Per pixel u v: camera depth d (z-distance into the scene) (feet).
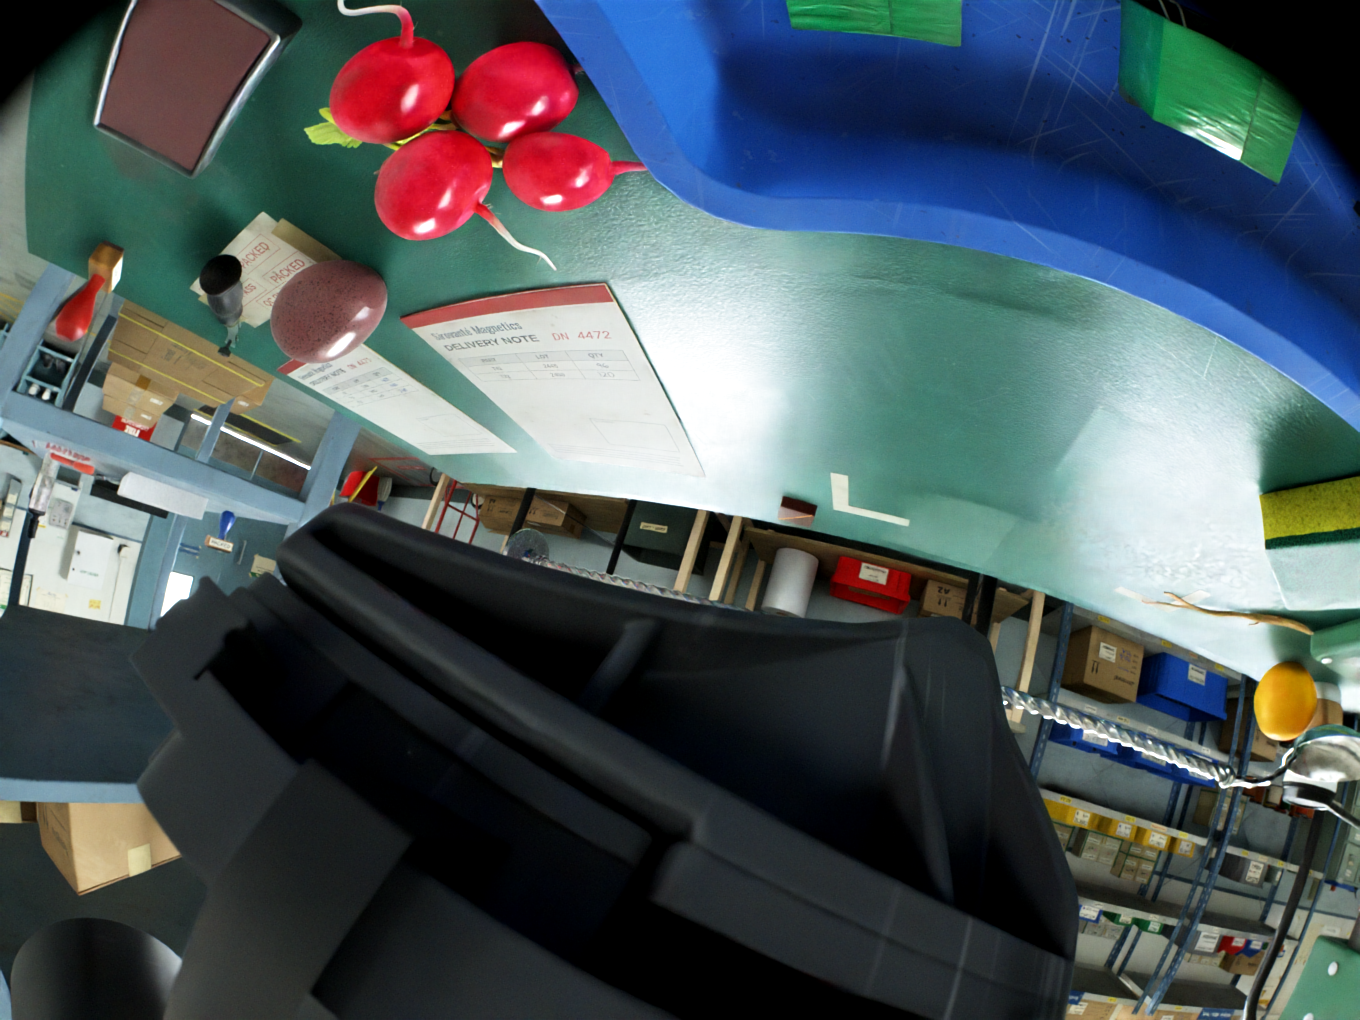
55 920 0.916
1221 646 0.736
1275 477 0.260
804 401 0.756
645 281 0.562
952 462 0.747
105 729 1.271
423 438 1.449
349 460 11.116
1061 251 0.206
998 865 0.175
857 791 0.195
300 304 0.499
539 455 1.409
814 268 0.448
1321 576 0.226
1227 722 4.442
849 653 0.245
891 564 6.212
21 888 0.844
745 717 0.204
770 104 0.231
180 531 2.845
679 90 0.207
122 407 3.056
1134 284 0.184
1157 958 4.627
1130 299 0.245
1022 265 0.300
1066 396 0.446
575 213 0.443
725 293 0.547
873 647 0.254
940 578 5.962
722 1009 0.191
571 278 0.582
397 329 0.787
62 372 4.068
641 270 0.538
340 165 0.328
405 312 0.721
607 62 0.171
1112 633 5.091
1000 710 0.245
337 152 0.302
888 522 1.114
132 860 1.344
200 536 10.127
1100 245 0.175
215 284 0.452
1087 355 0.359
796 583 7.024
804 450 0.929
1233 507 0.376
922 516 1.006
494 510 9.089
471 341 0.802
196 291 0.567
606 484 1.524
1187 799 4.974
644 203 0.410
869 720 0.221
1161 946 4.649
